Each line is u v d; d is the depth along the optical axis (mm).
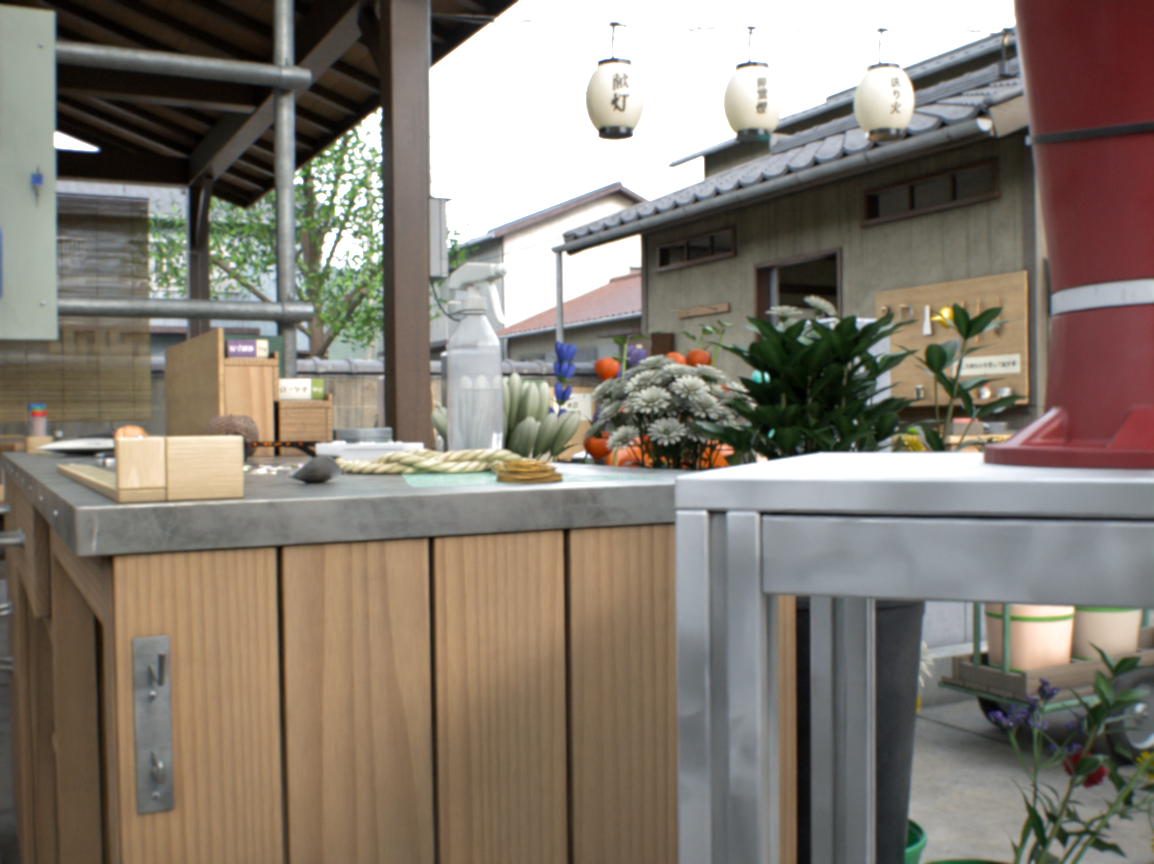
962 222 6844
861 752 836
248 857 829
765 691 547
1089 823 1405
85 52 2663
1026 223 6415
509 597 921
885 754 1157
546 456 6221
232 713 824
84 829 1363
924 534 510
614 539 963
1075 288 615
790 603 1046
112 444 2147
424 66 3276
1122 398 583
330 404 2005
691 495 548
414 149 3265
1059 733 3323
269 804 836
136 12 4476
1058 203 618
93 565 892
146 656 795
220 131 5373
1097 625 3145
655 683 983
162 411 8302
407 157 3256
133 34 4788
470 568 906
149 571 797
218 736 819
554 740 940
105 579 814
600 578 958
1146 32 558
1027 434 619
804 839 1157
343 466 1242
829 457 778
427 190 3285
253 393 1945
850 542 522
